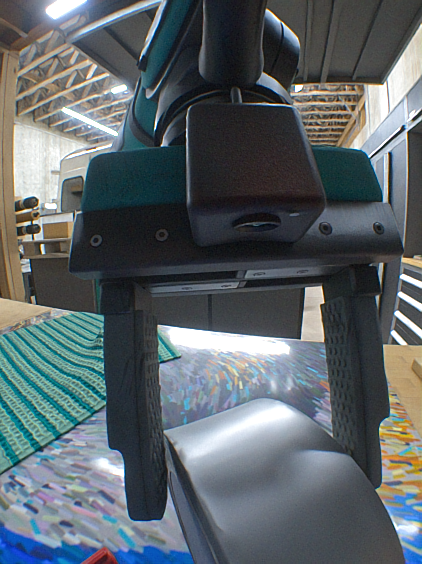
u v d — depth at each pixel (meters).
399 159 1.684
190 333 0.426
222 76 0.069
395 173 1.787
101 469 0.156
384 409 0.069
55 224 2.034
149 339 0.080
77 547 0.097
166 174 0.074
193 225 0.055
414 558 0.083
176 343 0.386
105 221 0.070
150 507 0.060
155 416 0.074
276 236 0.066
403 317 1.625
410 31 1.015
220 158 0.051
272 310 1.399
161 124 0.102
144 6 0.977
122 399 0.068
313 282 0.106
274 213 0.051
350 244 0.071
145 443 0.065
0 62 1.138
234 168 0.050
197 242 0.064
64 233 2.045
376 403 0.070
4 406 0.202
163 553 0.101
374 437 0.067
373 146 2.264
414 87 1.277
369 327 0.076
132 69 1.644
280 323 1.403
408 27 1.022
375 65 1.473
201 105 0.056
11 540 0.090
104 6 1.145
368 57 1.397
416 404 0.216
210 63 0.067
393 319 1.826
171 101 0.081
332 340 0.087
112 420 0.066
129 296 0.075
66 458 0.160
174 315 2.054
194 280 0.088
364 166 0.079
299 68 1.666
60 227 2.036
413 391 0.238
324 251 0.070
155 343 0.086
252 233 0.066
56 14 0.947
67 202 4.042
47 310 0.539
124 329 0.073
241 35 0.056
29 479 0.134
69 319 0.470
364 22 1.071
